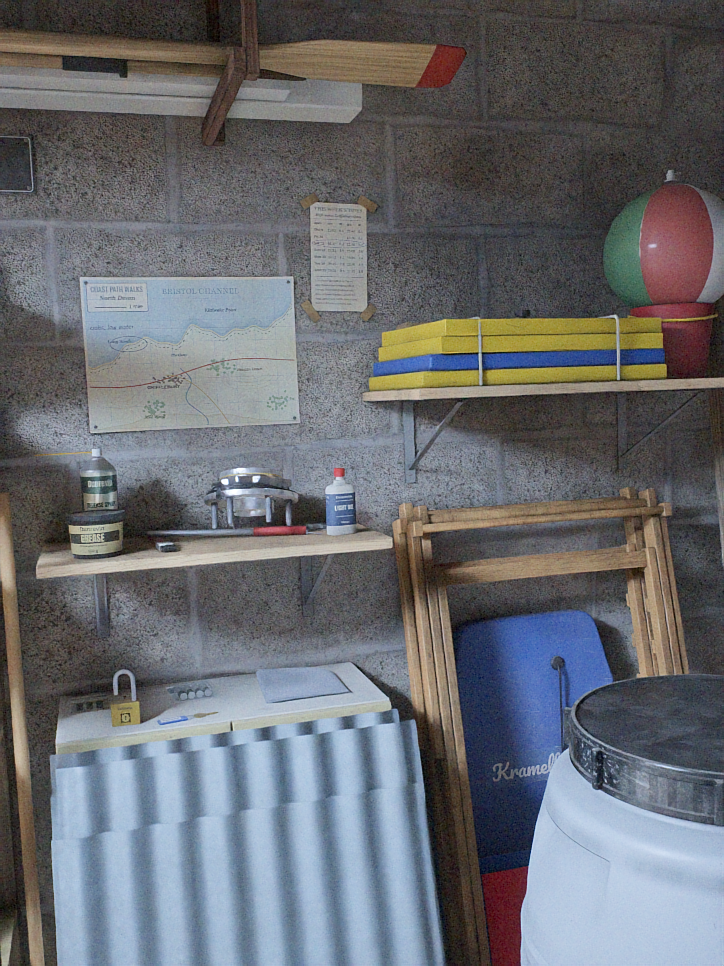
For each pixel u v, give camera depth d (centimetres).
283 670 189.9
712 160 219.2
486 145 203.4
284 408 195.2
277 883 155.0
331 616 202.1
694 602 227.6
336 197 195.2
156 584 191.1
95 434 185.5
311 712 172.4
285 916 154.5
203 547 169.8
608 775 126.5
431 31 198.0
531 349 172.3
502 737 206.9
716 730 132.3
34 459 182.5
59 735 164.8
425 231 201.1
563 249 210.4
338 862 159.9
